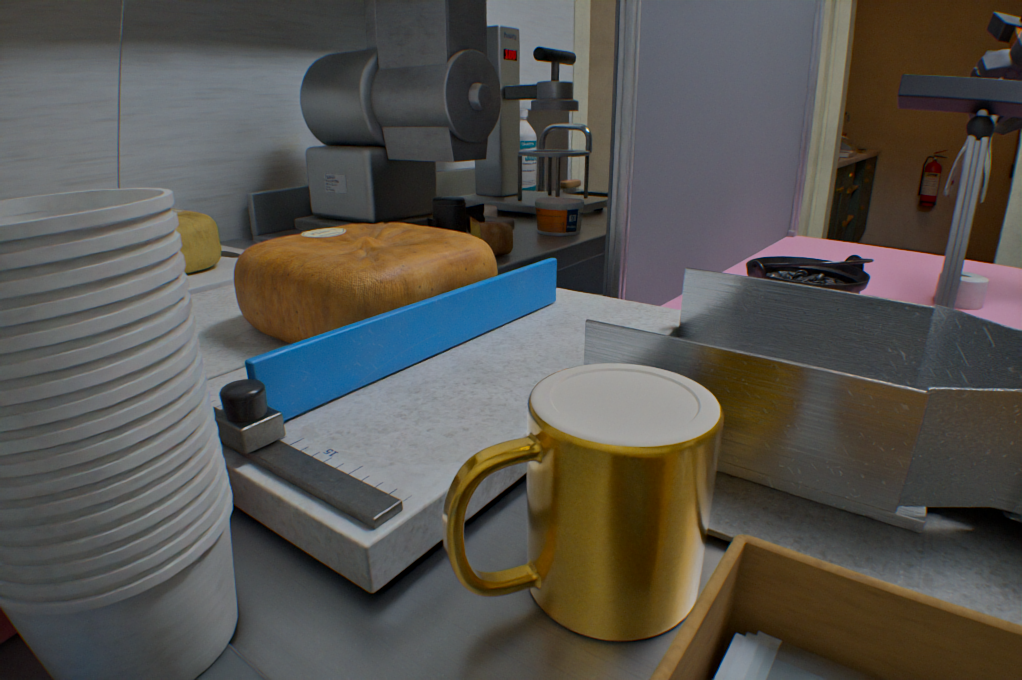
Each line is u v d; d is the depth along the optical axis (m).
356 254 0.451
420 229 0.543
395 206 1.028
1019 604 0.244
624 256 0.832
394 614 0.260
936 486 0.291
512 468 0.339
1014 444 0.279
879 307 0.424
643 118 0.826
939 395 0.273
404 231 0.547
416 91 0.879
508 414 0.365
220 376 0.418
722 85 1.032
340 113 0.961
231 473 0.310
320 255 0.445
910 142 5.237
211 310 0.563
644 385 0.261
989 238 5.094
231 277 0.737
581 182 2.100
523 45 1.684
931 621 0.165
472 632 0.252
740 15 1.035
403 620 0.257
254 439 0.309
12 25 0.729
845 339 0.445
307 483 0.285
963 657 0.162
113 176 0.907
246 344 0.477
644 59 0.792
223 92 1.025
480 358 0.450
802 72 1.439
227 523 0.234
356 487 0.282
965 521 0.302
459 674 0.231
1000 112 0.547
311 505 0.279
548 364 0.439
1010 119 0.932
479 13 0.883
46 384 0.156
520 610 0.263
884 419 0.288
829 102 2.563
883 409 0.287
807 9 1.375
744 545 0.194
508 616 0.260
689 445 0.216
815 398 0.306
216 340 0.486
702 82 0.960
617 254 0.823
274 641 0.244
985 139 0.558
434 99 0.864
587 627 0.246
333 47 1.188
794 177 1.573
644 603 0.239
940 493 0.293
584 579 0.238
